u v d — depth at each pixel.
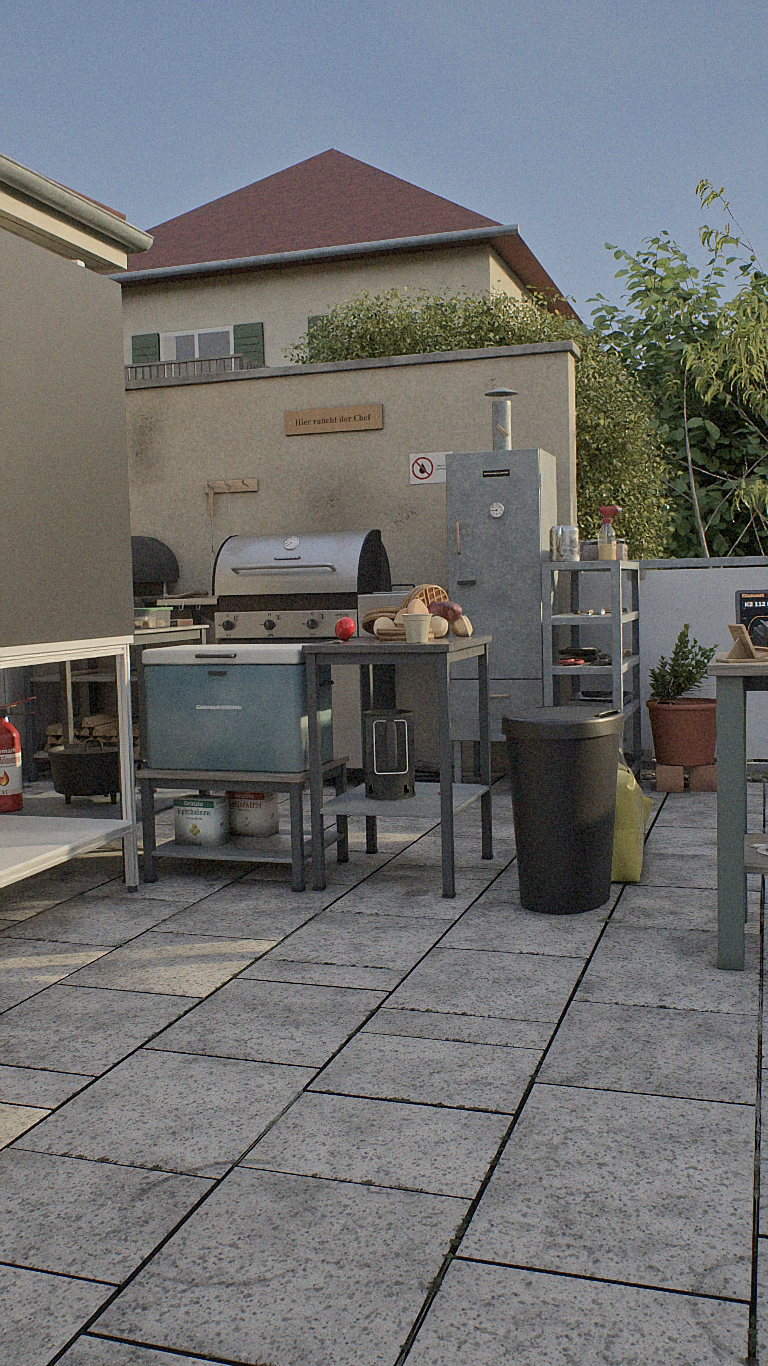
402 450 5.744
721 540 9.631
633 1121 1.979
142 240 6.744
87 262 6.765
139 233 6.692
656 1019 2.437
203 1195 1.777
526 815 3.235
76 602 3.252
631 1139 1.915
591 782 3.201
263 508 5.997
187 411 6.091
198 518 6.116
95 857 4.090
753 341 6.739
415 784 3.944
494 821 4.531
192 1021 2.499
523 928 3.111
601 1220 1.673
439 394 5.665
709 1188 1.753
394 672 5.724
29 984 2.763
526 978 2.715
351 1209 1.720
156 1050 2.358
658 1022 2.420
